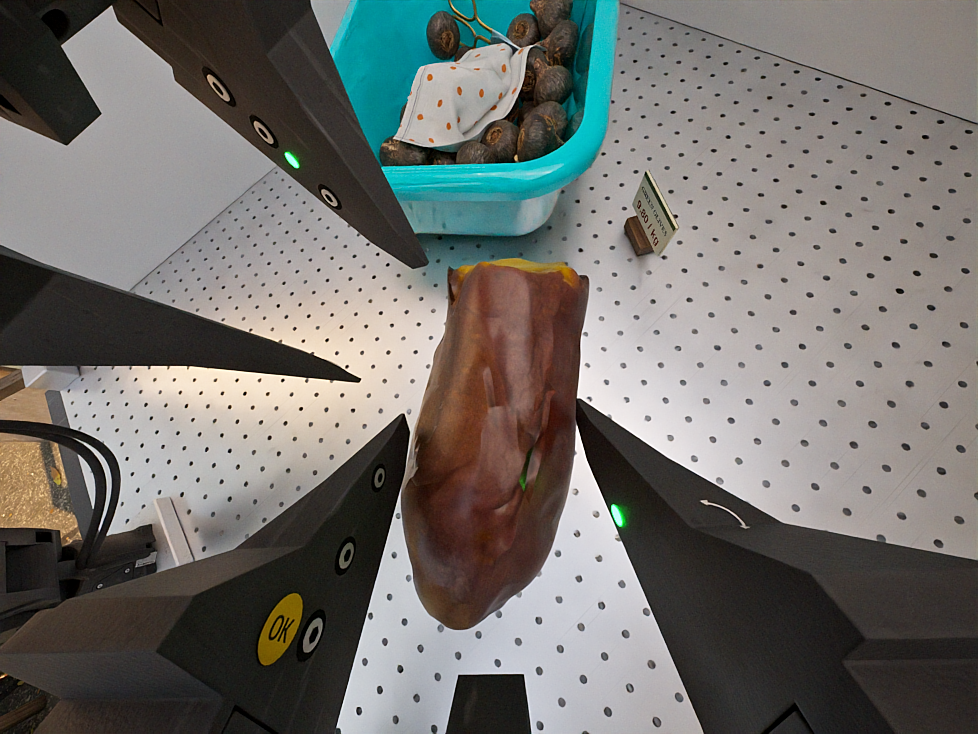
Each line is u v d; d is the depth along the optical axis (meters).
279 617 0.057
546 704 0.250
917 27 0.303
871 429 0.261
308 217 0.466
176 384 0.422
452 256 0.395
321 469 0.346
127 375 0.444
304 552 0.063
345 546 0.076
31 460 1.441
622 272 0.344
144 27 0.071
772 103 0.369
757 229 0.329
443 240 0.405
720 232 0.335
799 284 0.305
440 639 0.277
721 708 0.057
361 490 0.084
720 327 0.307
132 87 0.364
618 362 0.317
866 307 0.288
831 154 0.337
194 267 0.483
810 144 0.345
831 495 0.253
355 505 0.081
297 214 0.472
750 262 0.320
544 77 0.336
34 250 0.399
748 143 0.360
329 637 0.070
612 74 0.254
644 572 0.078
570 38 0.360
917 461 0.249
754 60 0.392
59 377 0.446
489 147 0.347
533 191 0.243
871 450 0.257
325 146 0.073
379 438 0.101
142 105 0.378
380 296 0.398
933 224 0.297
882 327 0.281
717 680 0.057
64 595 0.272
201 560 0.059
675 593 0.065
